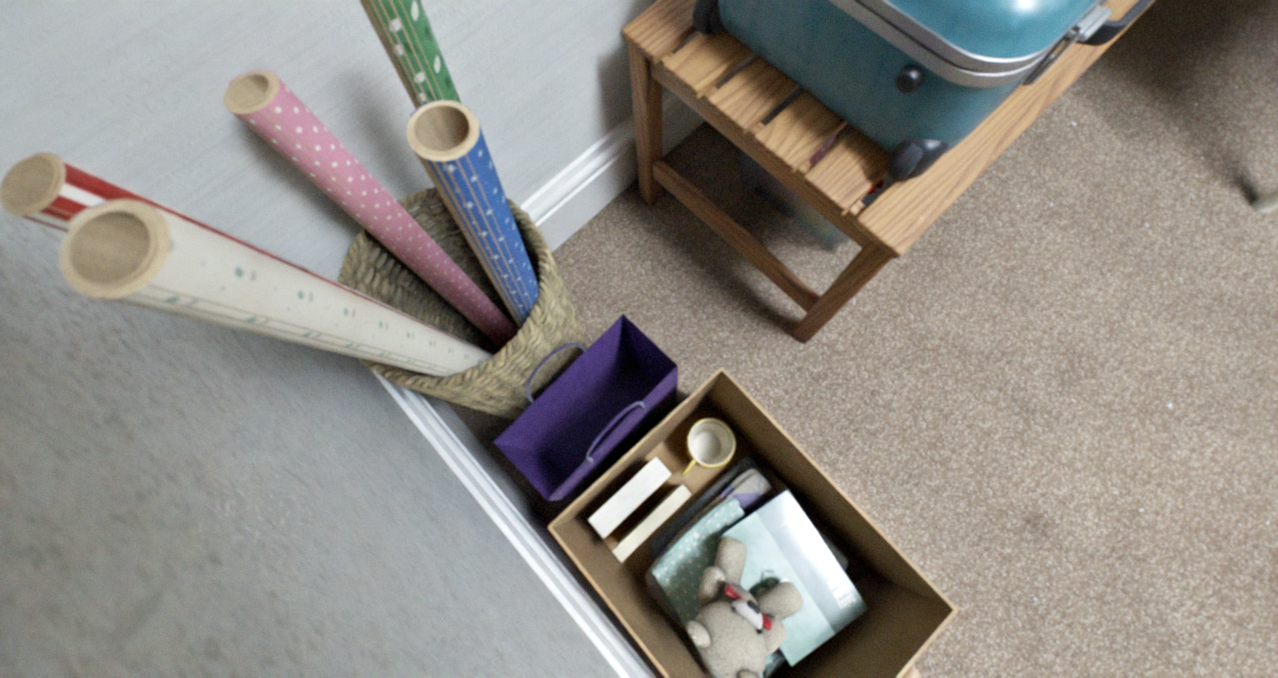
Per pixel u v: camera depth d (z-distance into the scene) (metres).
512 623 0.542
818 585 0.733
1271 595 0.840
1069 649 0.826
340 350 0.369
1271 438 0.907
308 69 0.489
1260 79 1.112
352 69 0.518
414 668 0.363
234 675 0.256
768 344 0.984
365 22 0.496
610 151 0.946
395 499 0.539
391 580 0.421
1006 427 0.925
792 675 0.773
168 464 0.324
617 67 0.818
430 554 0.509
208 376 0.433
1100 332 0.969
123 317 0.404
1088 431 0.919
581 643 0.660
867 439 0.927
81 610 0.225
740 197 1.076
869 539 0.697
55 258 0.395
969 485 0.899
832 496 0.695
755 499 0.809
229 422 0.407
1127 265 1.005
